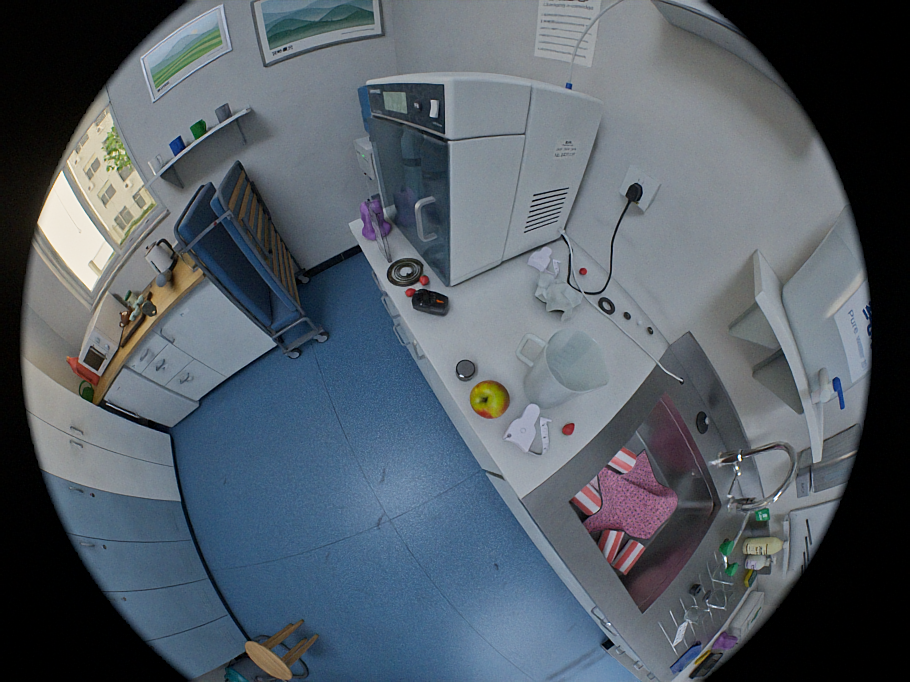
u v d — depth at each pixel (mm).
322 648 511
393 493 1104
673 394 459
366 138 1081
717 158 176
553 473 407
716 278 321
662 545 366
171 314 716
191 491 932
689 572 205
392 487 1119
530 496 389
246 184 865
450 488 1118
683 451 435
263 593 673
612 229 555
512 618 711
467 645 618
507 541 966
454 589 836
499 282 620
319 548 919
